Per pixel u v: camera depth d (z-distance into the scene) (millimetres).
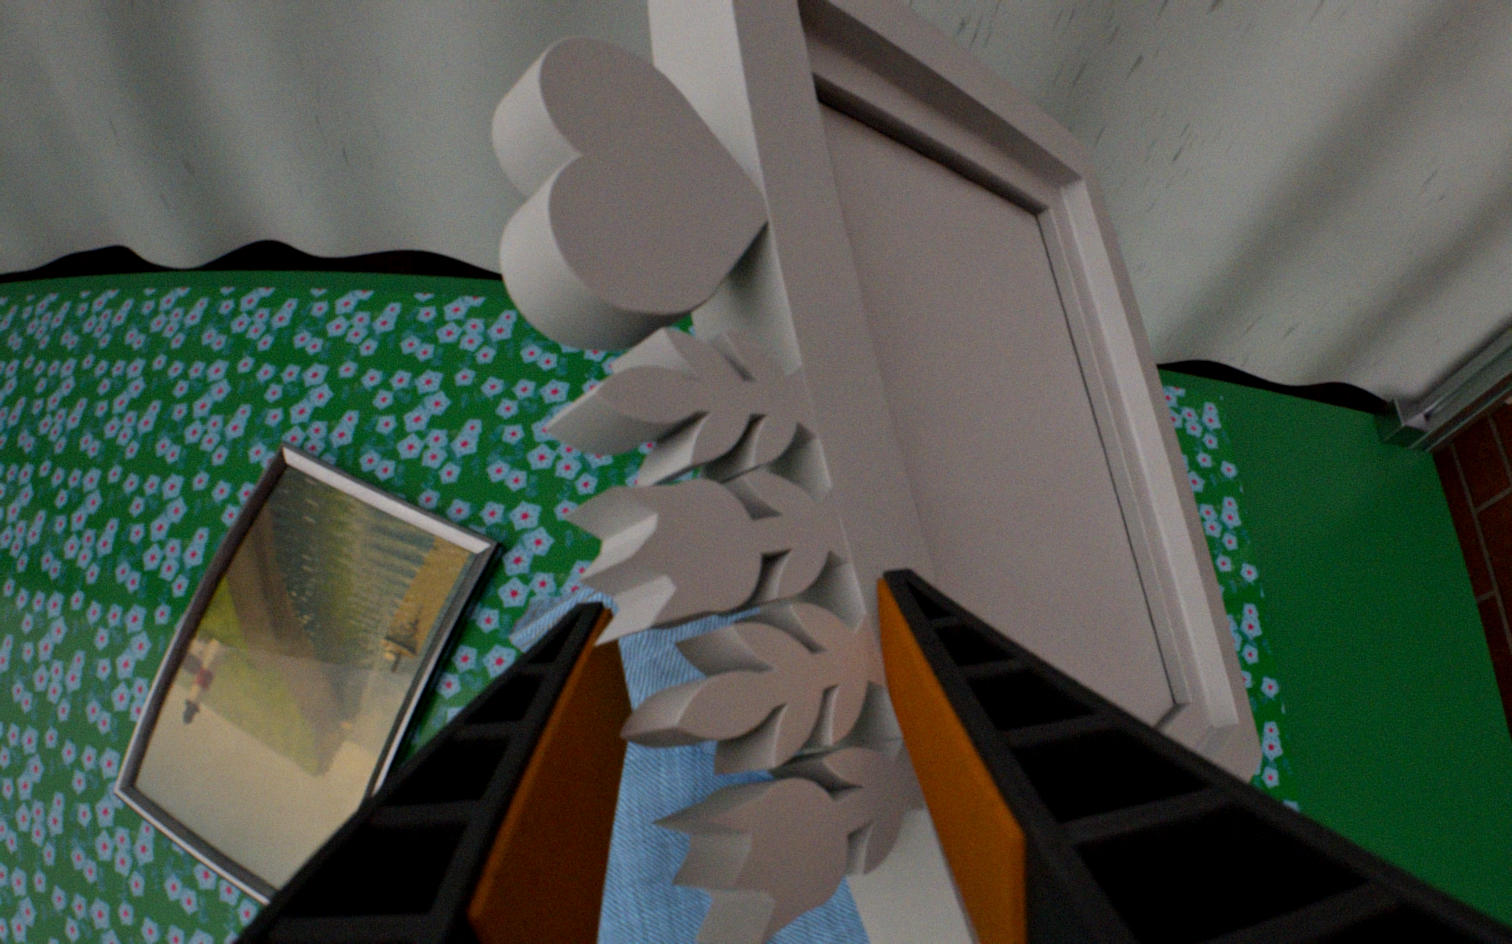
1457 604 764
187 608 318
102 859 235
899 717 103
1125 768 68
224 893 280
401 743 363
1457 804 659
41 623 251
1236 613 646
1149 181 566
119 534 308
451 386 465
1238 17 440
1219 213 575
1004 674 79
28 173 227
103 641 281
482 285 505
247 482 373
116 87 226
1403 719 674
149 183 305
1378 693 674
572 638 83
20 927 169
